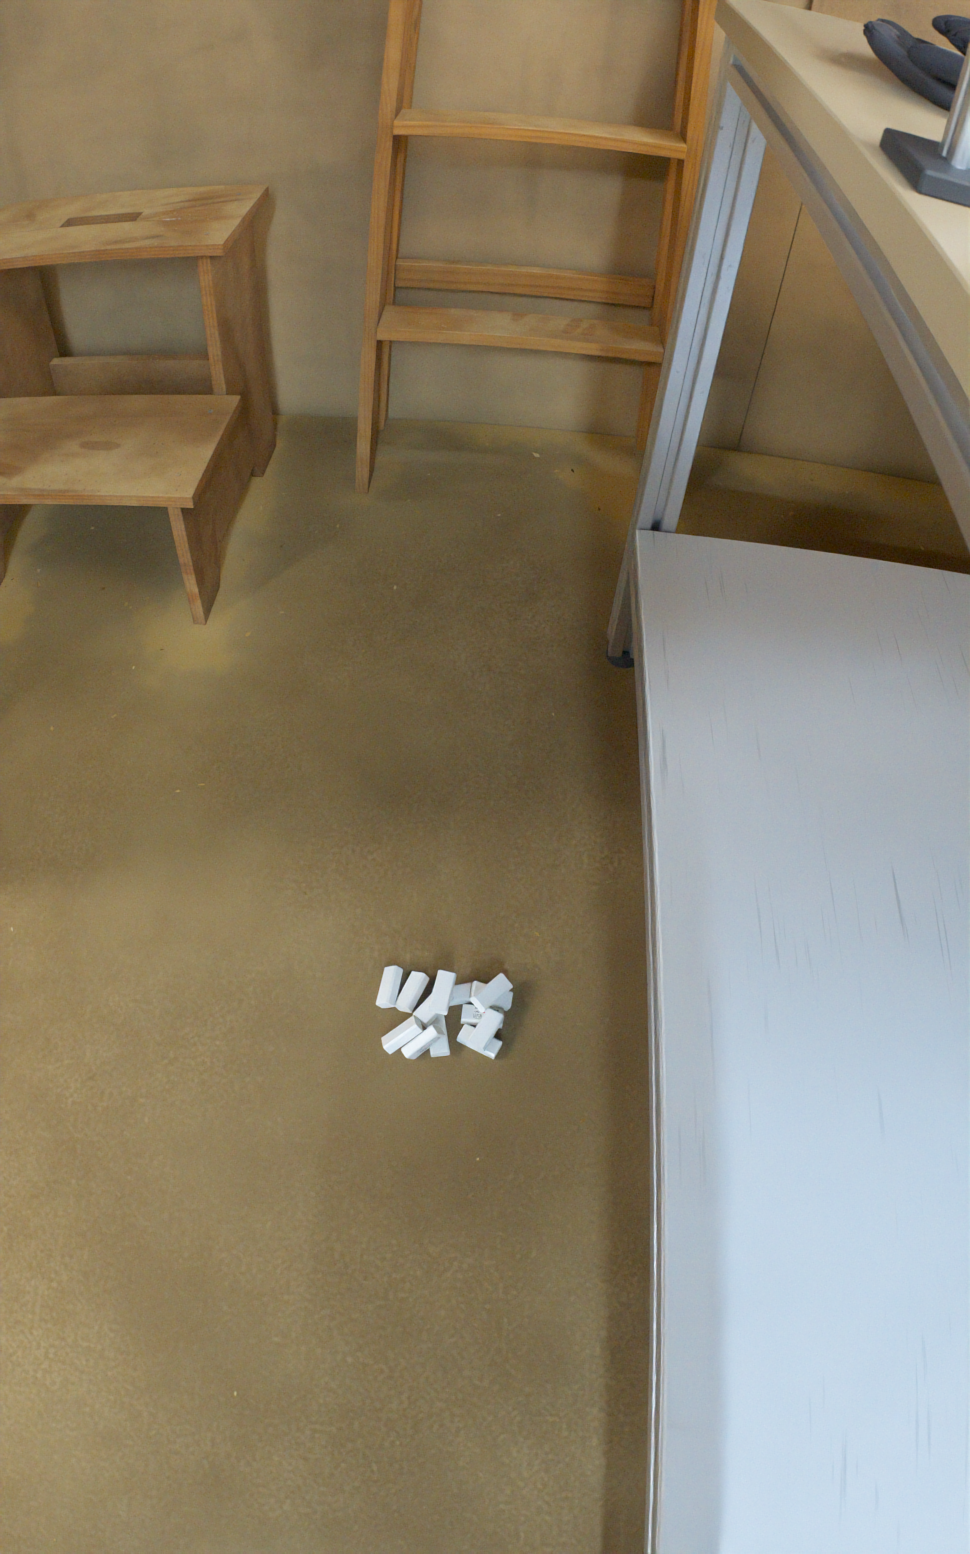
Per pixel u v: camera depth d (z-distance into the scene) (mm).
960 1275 631
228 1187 856
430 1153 895
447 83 1039
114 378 1300
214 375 1140
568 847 1095
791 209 1165
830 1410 573
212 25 947
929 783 890
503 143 1114
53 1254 794
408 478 1430
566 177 1155
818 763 892
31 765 1101
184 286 1297
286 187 1167
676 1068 721
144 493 1047
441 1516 694
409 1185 875
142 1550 639
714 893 808
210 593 1241
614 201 1182
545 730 1183
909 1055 735
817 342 1348
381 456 1458
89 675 1183
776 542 1414
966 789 890
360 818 1096
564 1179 889
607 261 1265
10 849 1036
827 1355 598
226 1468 700
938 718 937
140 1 902
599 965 1019
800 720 919
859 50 510
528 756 1160
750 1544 514
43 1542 624
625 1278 836
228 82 1022
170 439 1107
